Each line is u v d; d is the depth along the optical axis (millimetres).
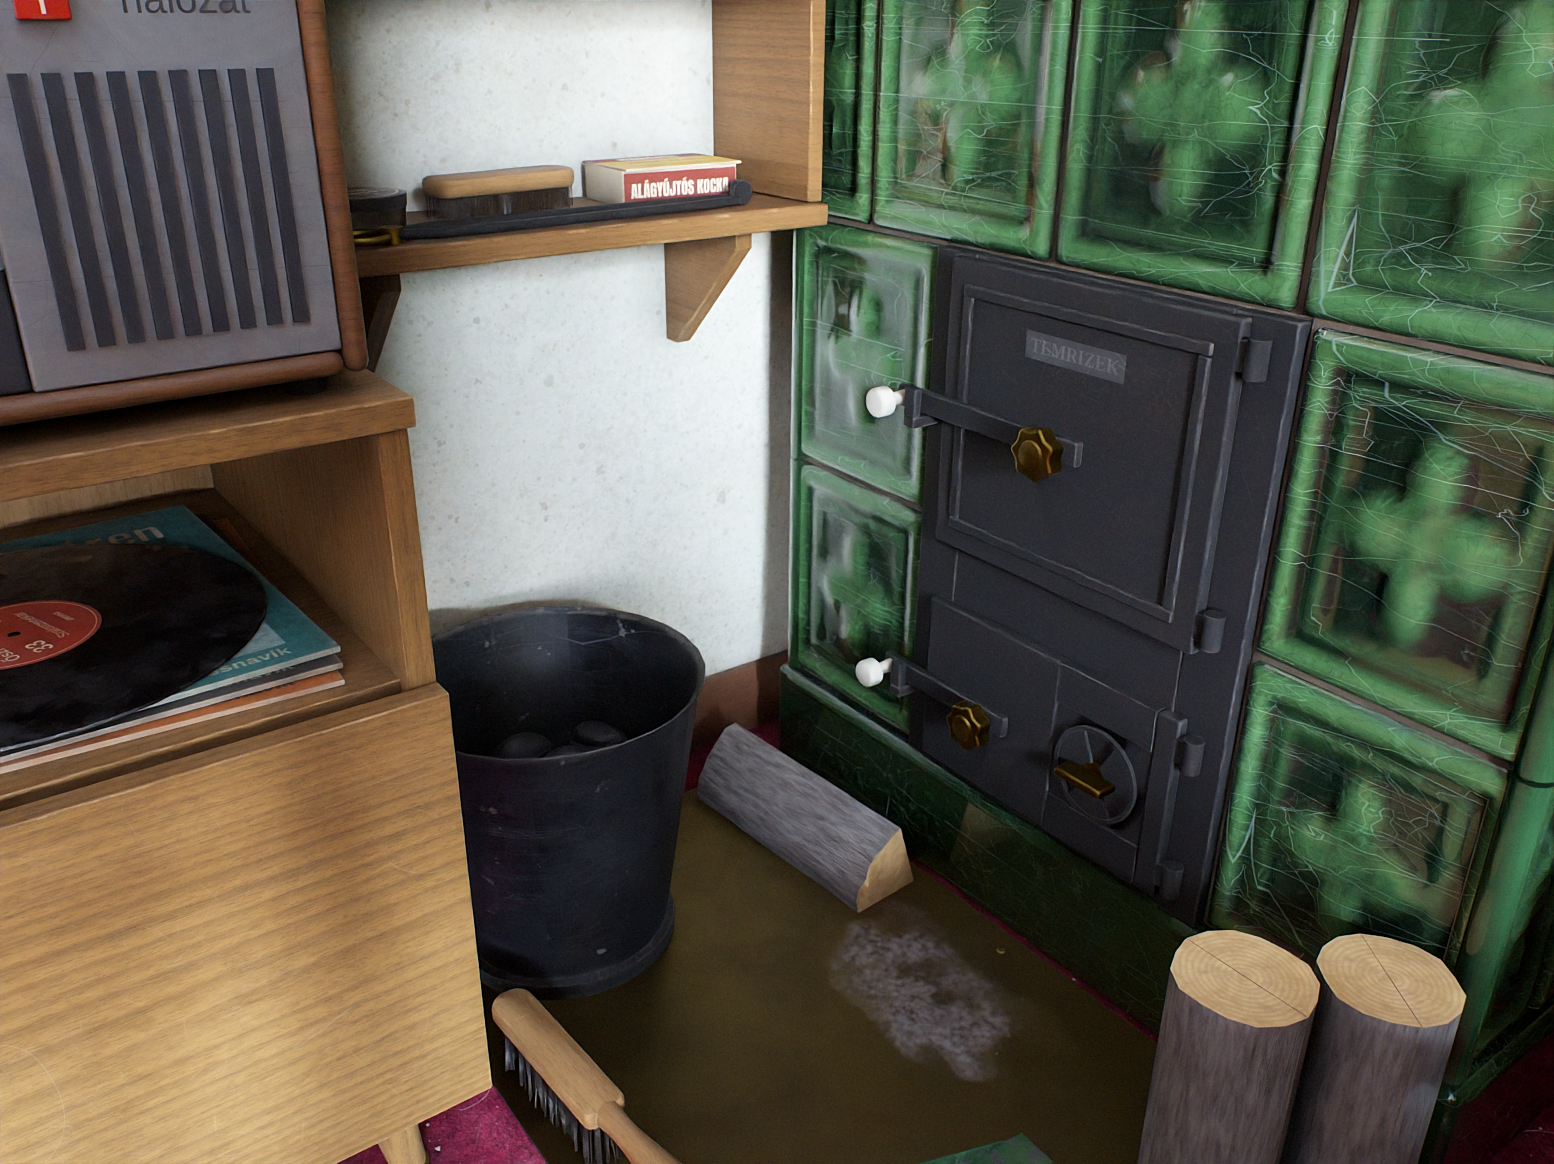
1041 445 992
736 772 1406
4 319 607
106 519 1028
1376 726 885
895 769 1338
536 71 1158
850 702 1395
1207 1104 855
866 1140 1018
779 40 1168
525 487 1295
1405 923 911
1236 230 887
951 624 1191
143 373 649
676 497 1412
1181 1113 874
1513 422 767
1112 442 986
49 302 614
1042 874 1190
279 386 732
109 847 684
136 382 648
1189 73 884
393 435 721
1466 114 744
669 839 1163
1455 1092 903
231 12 619
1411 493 827
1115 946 1134
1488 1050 938
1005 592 1142
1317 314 850
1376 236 808
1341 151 808
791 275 1403
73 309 618
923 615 1243
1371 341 826
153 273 634
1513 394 759
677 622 1473
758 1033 1122
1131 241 959
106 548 940
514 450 1274
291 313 683
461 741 1240
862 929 1248
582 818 1061
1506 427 771
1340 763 922
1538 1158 1009
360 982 810
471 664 1237
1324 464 876
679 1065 1087
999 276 1039
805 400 1327
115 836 684
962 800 1260
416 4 1078
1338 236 824
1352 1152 869
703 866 1336
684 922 1255
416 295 1162
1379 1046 831
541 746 1239
